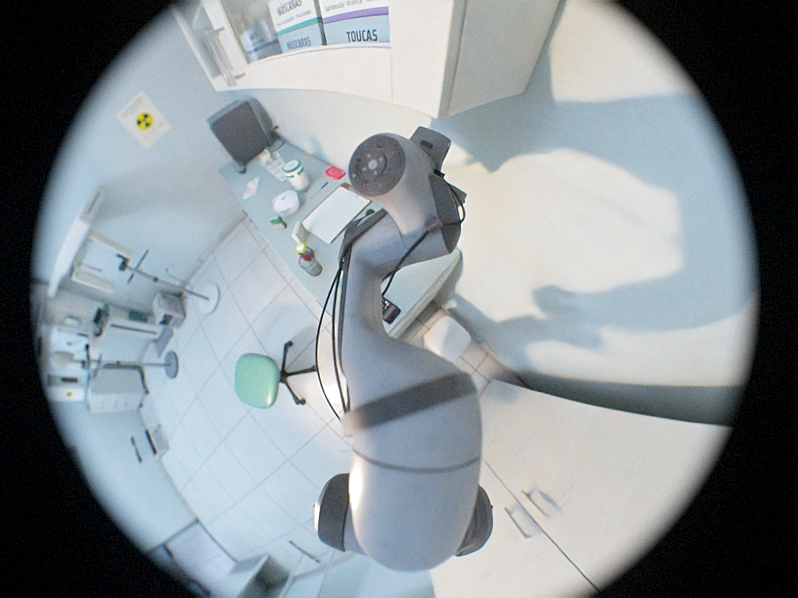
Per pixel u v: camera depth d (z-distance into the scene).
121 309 0.943
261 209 0.869
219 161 1.255
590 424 0.392
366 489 0.084
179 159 0.900
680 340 0.174
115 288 0.819
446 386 0.113
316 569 0.693
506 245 0.557
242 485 1.028
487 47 0.085
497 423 0.868
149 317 1.319
